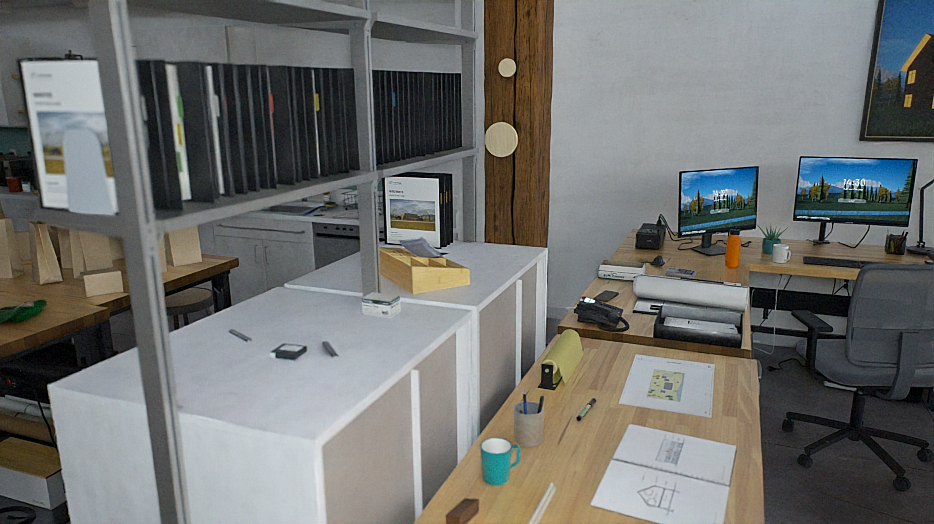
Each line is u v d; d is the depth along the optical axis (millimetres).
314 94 1821
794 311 3169
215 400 1420
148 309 1285
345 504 1397
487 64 3294
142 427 1421
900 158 3842
